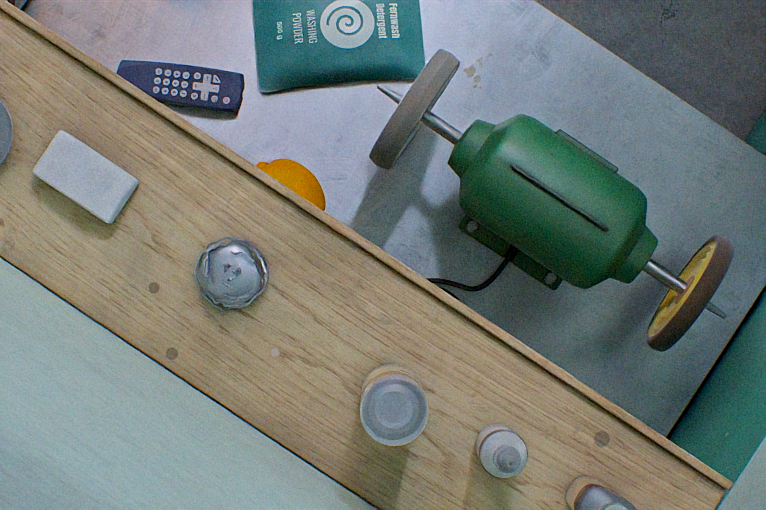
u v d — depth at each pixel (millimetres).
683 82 2722
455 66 1692
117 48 1866
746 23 2725
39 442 773
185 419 1139
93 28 1866
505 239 1721
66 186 1310
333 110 1866
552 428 1330
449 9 1869
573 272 1694
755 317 1852
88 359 1117
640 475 1330
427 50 1868
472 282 1862
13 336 1011
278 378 1330
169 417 1102
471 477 1329
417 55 1855
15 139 1333
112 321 1330
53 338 1107
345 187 1864
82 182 1310
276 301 1331
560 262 1692
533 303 1862
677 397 1861
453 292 1862
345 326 1331
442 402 1330
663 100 1868
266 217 1333
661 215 1865
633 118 1868
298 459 1318
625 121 1867
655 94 1868
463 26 1869
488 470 1253
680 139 1867
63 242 1331
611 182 1685
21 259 1331
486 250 1863
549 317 1862
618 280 1726
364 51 1832
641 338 1862
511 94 1867
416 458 1329
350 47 1828
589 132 1867
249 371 1330
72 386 977
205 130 1864
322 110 1866
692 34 2724
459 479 1329
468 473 1329
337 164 1864
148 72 1844
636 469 1330
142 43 1866
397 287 1332
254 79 1866
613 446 1330
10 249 1331
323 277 1332
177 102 1844
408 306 1332
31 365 955
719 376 1839
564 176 1669
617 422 1331
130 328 1330
